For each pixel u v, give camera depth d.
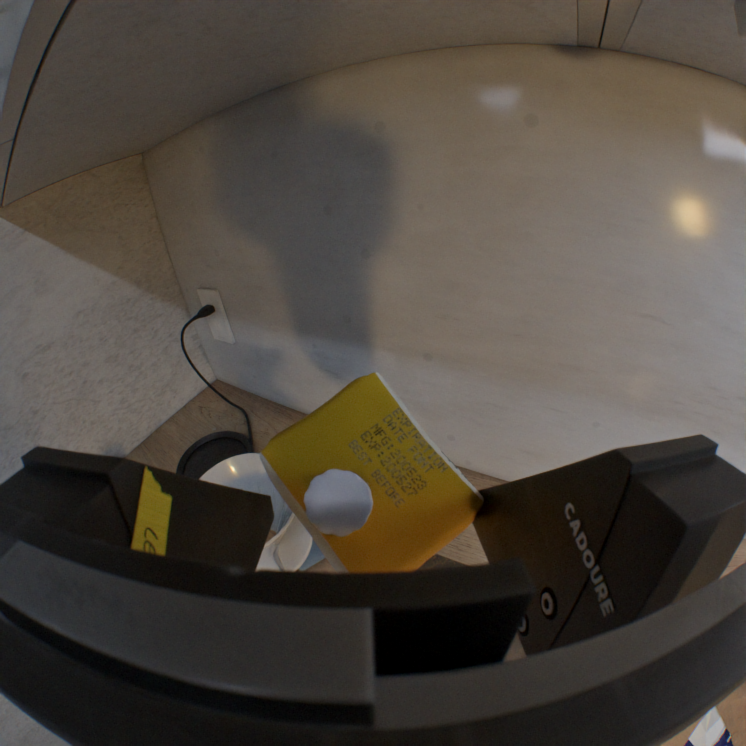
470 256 0.343
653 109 0.170
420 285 0.394
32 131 0.134
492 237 0.319
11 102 0.078
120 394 0.597
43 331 0.425
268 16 0.125
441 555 0.427
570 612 0.053
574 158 0.235
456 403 0.471
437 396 0.482
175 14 0.089
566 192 0.256
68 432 0.497
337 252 0.424
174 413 0.731
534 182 0.266
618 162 0.215
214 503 0.077
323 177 0.368
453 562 0.415
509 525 0.090
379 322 0.457
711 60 0.096
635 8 0.080
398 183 0.332
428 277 0.383
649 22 0.089
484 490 0.114
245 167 0.408
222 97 0.296
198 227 0.528
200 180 0.461
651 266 0.249
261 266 0.506
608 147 0.212
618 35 0.125
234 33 0.137
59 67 0.080
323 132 0.331
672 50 0.113
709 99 0.132
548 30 0.151
